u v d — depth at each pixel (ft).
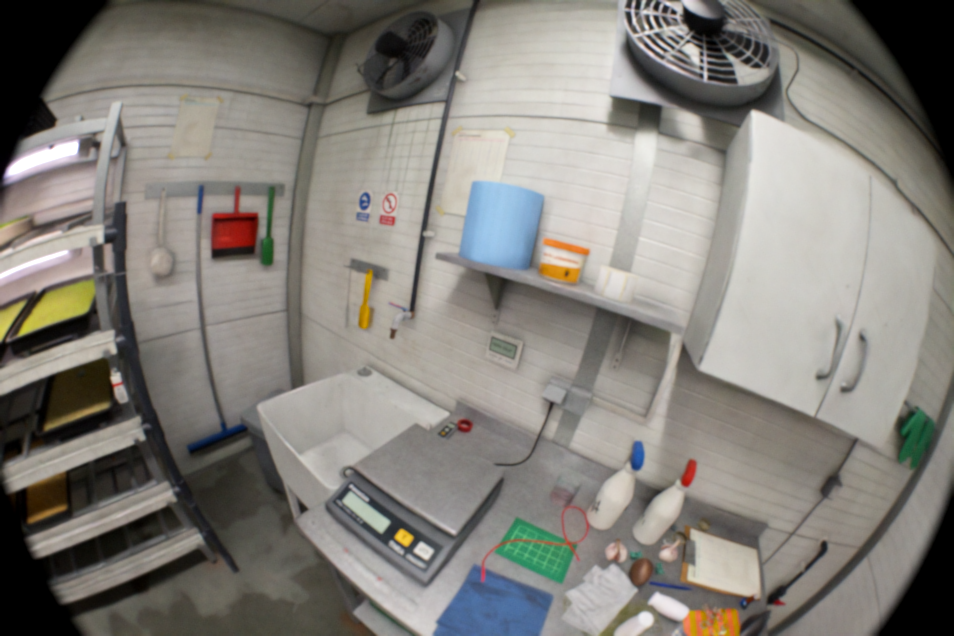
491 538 2.094
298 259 4.930
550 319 2.897
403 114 3.238
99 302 1.234
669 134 1.945
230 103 2.767
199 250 3.266
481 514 2.138
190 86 2.019
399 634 2.424
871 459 1.092
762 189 1.112
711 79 1.290
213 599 2.104
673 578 1.698
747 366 1.366
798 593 1.463
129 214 2.101
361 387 4.011
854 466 1.260
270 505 4.233
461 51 2.469
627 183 2.257
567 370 2.911
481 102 2.718
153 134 1.916
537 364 3.062
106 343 1.267
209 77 2.197
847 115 0.738
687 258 2.143
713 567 1.712
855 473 1.238
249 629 1.999
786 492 1.805
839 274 0.909
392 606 1.400
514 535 2.143
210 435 4.268
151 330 2.942
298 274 5.038
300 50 3.177
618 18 1.527
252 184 3.792
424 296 3.624
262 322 4.890
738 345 1.383
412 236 3.542
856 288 0.835
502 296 3.094
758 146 1.044
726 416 2.161
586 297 2.019
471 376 3.512
